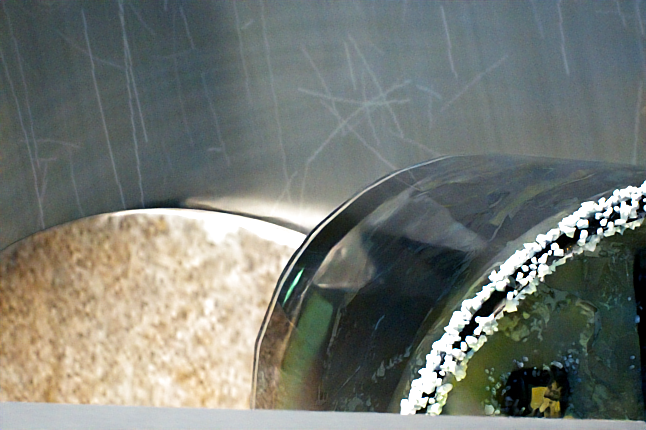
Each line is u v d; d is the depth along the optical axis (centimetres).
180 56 36.0
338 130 34.2
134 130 36.9
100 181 37.7
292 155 34.9
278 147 35.0
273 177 35.2
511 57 31.9
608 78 30.9
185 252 35.4
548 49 31.5
